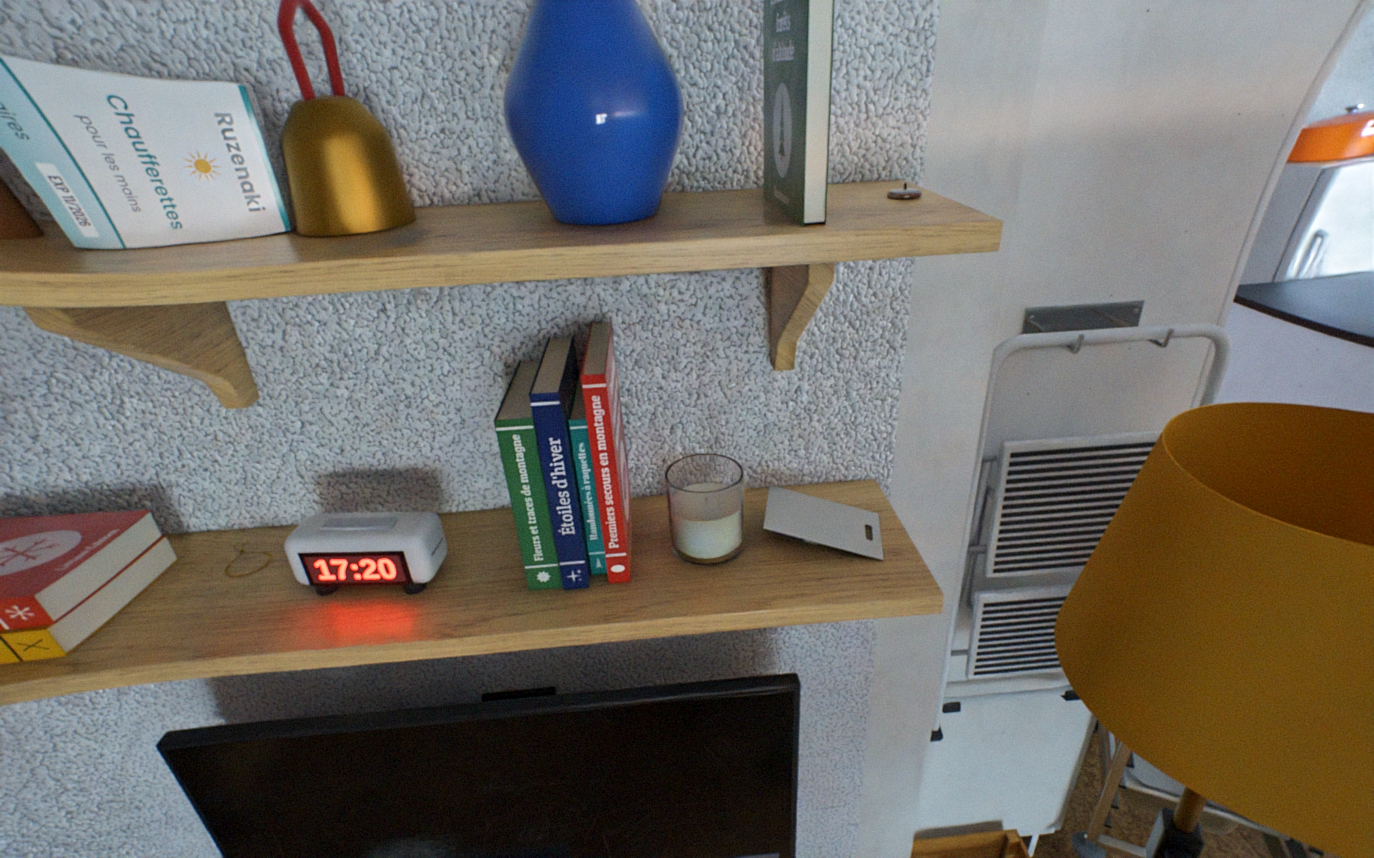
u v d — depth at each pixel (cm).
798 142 50.0
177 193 53.5
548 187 53.0
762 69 63.6
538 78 48.2
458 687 96.3
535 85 48.3
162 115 51.4
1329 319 237.8
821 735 107.0
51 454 75.6
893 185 65.7
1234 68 99.5
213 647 64.1
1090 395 122.6
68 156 50.9
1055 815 181.3
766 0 55.5
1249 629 58.7
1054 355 118.4
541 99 48.3
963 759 167.2
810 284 55.1
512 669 95.6
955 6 62.4
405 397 75.7
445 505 82.5
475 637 64.1
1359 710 56.2
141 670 62.7
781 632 96.4
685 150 66.3
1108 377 121.2
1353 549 53.5
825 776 111.7
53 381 71.9
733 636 96.1
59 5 58.5
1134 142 102.8
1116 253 110.7
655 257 49.0
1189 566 62.2
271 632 65.6
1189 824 86.0
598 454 62.7
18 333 69.6
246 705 94.8
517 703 81.5
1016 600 129.0
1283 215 284.3
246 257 49.9
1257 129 103.6
